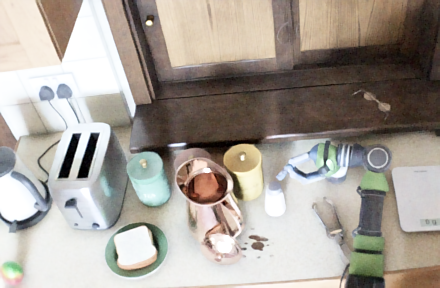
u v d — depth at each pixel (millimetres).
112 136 1478
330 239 1374
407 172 1464
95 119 1723
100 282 1367
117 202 1479
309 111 1557
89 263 1410
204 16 1533
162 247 1400
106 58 1527
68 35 1204
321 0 1514
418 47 1637
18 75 1573
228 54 1644
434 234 1338
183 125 1581
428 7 1483
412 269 1281
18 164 1424
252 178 1418
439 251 1303
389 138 1579
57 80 1576
